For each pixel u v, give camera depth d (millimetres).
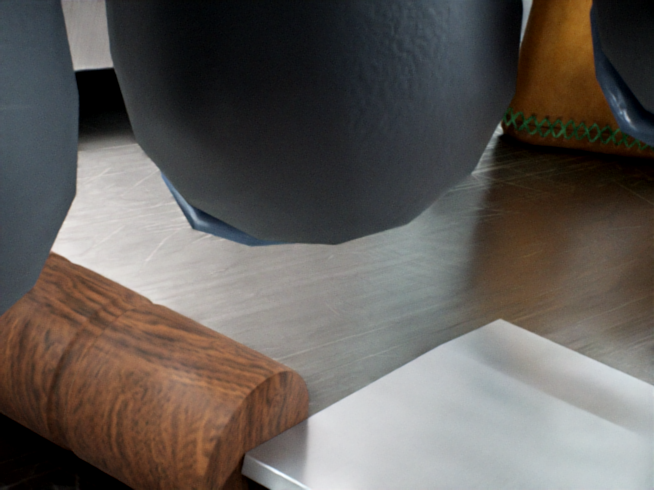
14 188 50
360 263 418
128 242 397
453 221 467
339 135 62
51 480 282
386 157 63
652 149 573
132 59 65
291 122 62
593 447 299
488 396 310
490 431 296
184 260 394
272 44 61
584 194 522
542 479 282
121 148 466
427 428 291
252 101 62
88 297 282
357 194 65
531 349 342
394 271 417
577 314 416
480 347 334
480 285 421
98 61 485
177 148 65
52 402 277
